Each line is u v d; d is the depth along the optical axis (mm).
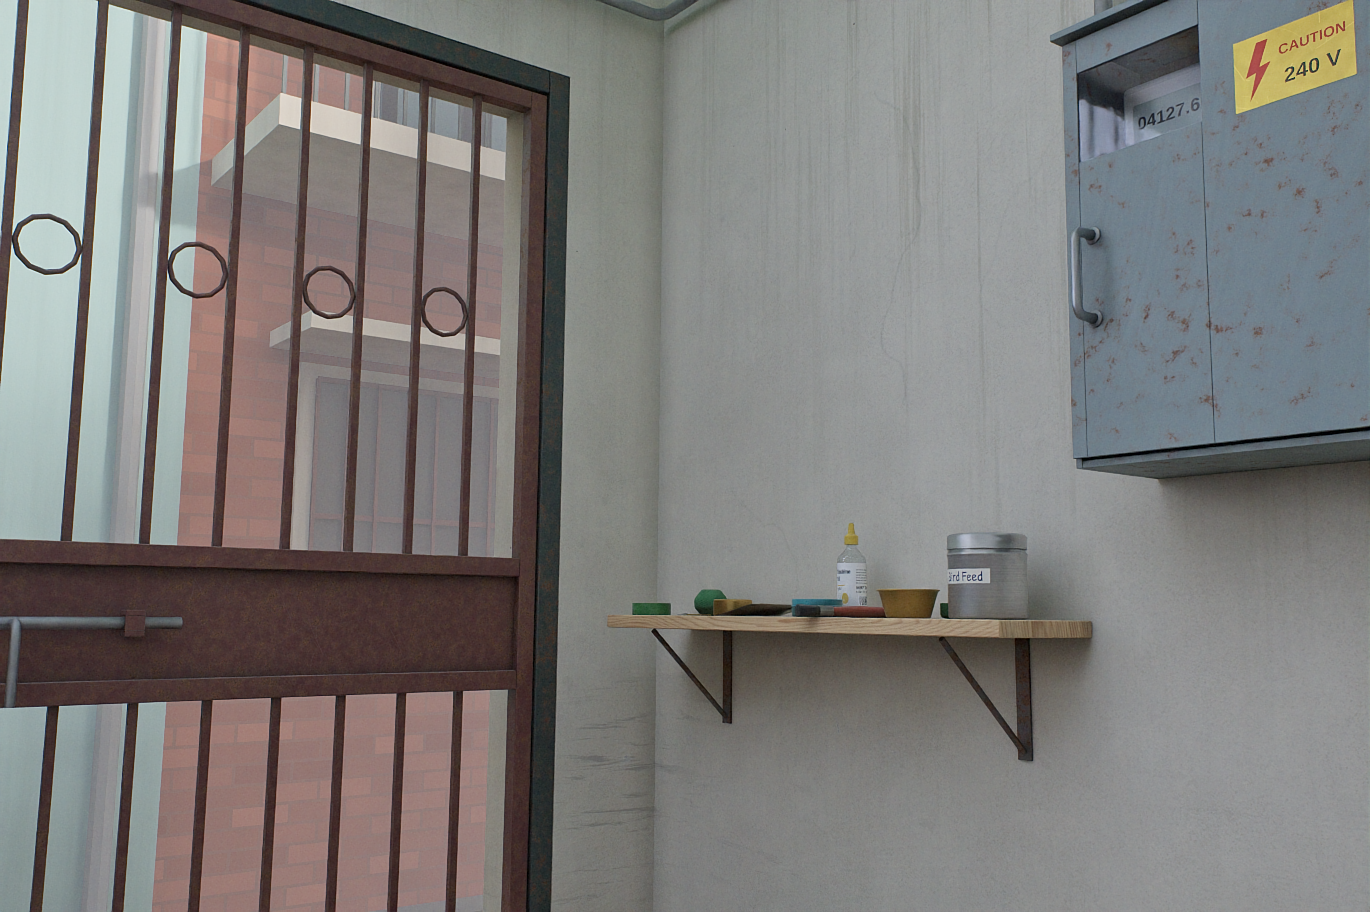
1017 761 1513
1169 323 1222
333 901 1768
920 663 1651
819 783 1786
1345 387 1082
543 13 2119
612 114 2188
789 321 1925
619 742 2071
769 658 1896
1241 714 1294
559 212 2100
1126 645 1407
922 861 1620
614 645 2084
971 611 1420
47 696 1567
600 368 2120
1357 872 1192
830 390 1837
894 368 1735
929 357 1684
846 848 1732
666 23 2275
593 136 2158
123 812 1615
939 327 1674
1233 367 1165
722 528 2016
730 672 1962
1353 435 1081
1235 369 1164
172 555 1672
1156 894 1354
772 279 1967
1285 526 1273
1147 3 1271
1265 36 1169
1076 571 1468
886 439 1736
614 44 2205
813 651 1819
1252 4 1183
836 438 1818
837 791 1755
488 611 1964
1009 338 1577
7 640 1558
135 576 1654
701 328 2109
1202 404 1187
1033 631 1377
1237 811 1289
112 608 1634
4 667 1554
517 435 2034
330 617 1809
